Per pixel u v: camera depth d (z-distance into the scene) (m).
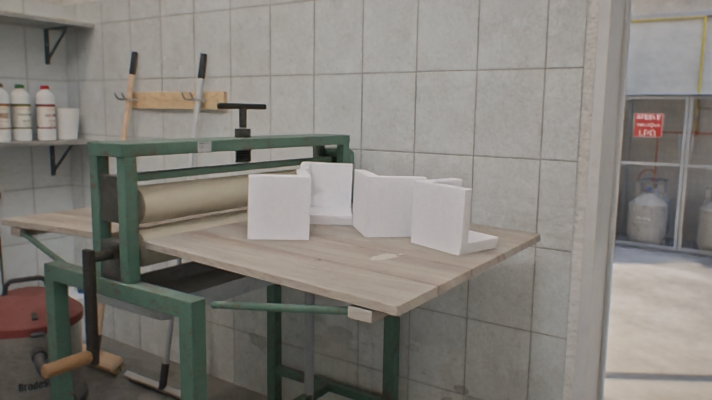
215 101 2.378
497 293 1.832
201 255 1.275
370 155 2.031
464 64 1.815
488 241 1.437
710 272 4.496
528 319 1.786
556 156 1.693
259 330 2.401
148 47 2.594
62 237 2.998
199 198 1.527
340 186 1.738
